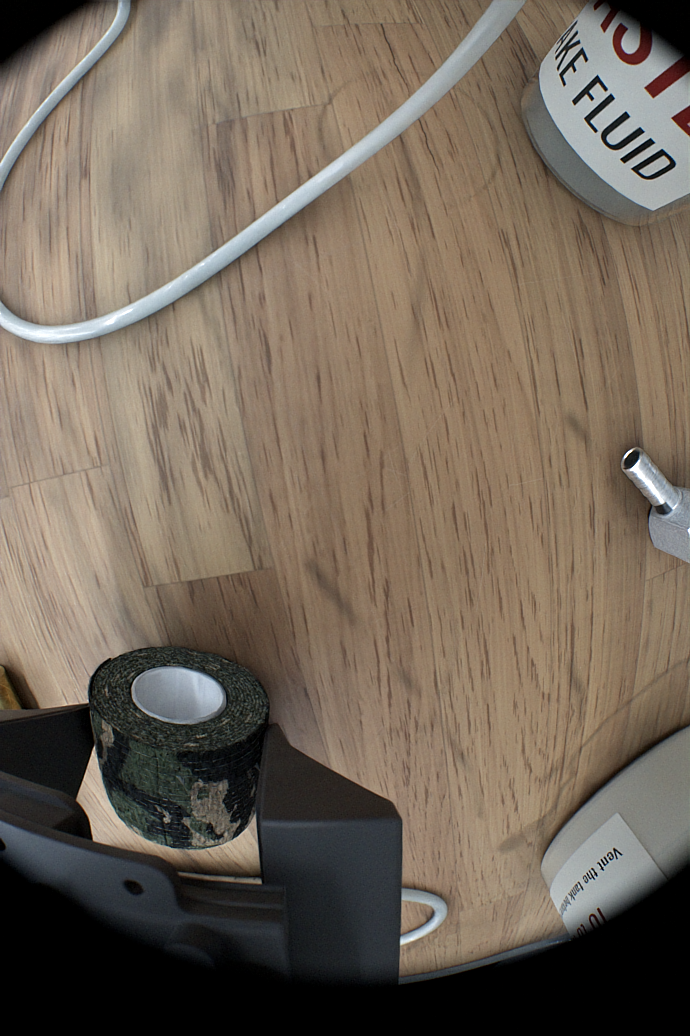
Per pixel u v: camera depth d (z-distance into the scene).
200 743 0.098
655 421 0.147
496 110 0.128
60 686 0.143
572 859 0.146
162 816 0.094
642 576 0.154
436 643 0.150
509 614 0.151
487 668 0.153
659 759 0.155
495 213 0.133
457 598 0.148
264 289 0.132
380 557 0.144
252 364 0.134
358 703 0.151
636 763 0.162
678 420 0.147
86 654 0.142
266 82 0.121
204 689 0.130
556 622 0.153
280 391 0.136
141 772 0.092
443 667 0.152
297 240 0.130
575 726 0.162
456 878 0.174
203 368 0.133
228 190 0.126
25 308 0.125
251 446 0.137
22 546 0.135
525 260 0.136
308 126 0.125
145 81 0.116
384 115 0.126
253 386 0.135
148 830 0.095
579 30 0.075
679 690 0.167
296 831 0.051
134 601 0.140
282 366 0.135
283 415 0.137
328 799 0.061
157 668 0.126
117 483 0.135
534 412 0.142
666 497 0.135
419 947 0.188
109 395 0.132
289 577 0.143
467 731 0.157
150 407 0.133
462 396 0.140
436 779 0.159
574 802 0.171
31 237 0.122
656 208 0.112
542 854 0.177
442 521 0.144
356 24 0.119
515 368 0.140
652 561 0.154
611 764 0.169
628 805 0.144
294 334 0.134
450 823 0.165
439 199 0.131
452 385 0.139
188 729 0.102
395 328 0.136
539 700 0.158
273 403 0.136
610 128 0.091
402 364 0.137
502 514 0.146
